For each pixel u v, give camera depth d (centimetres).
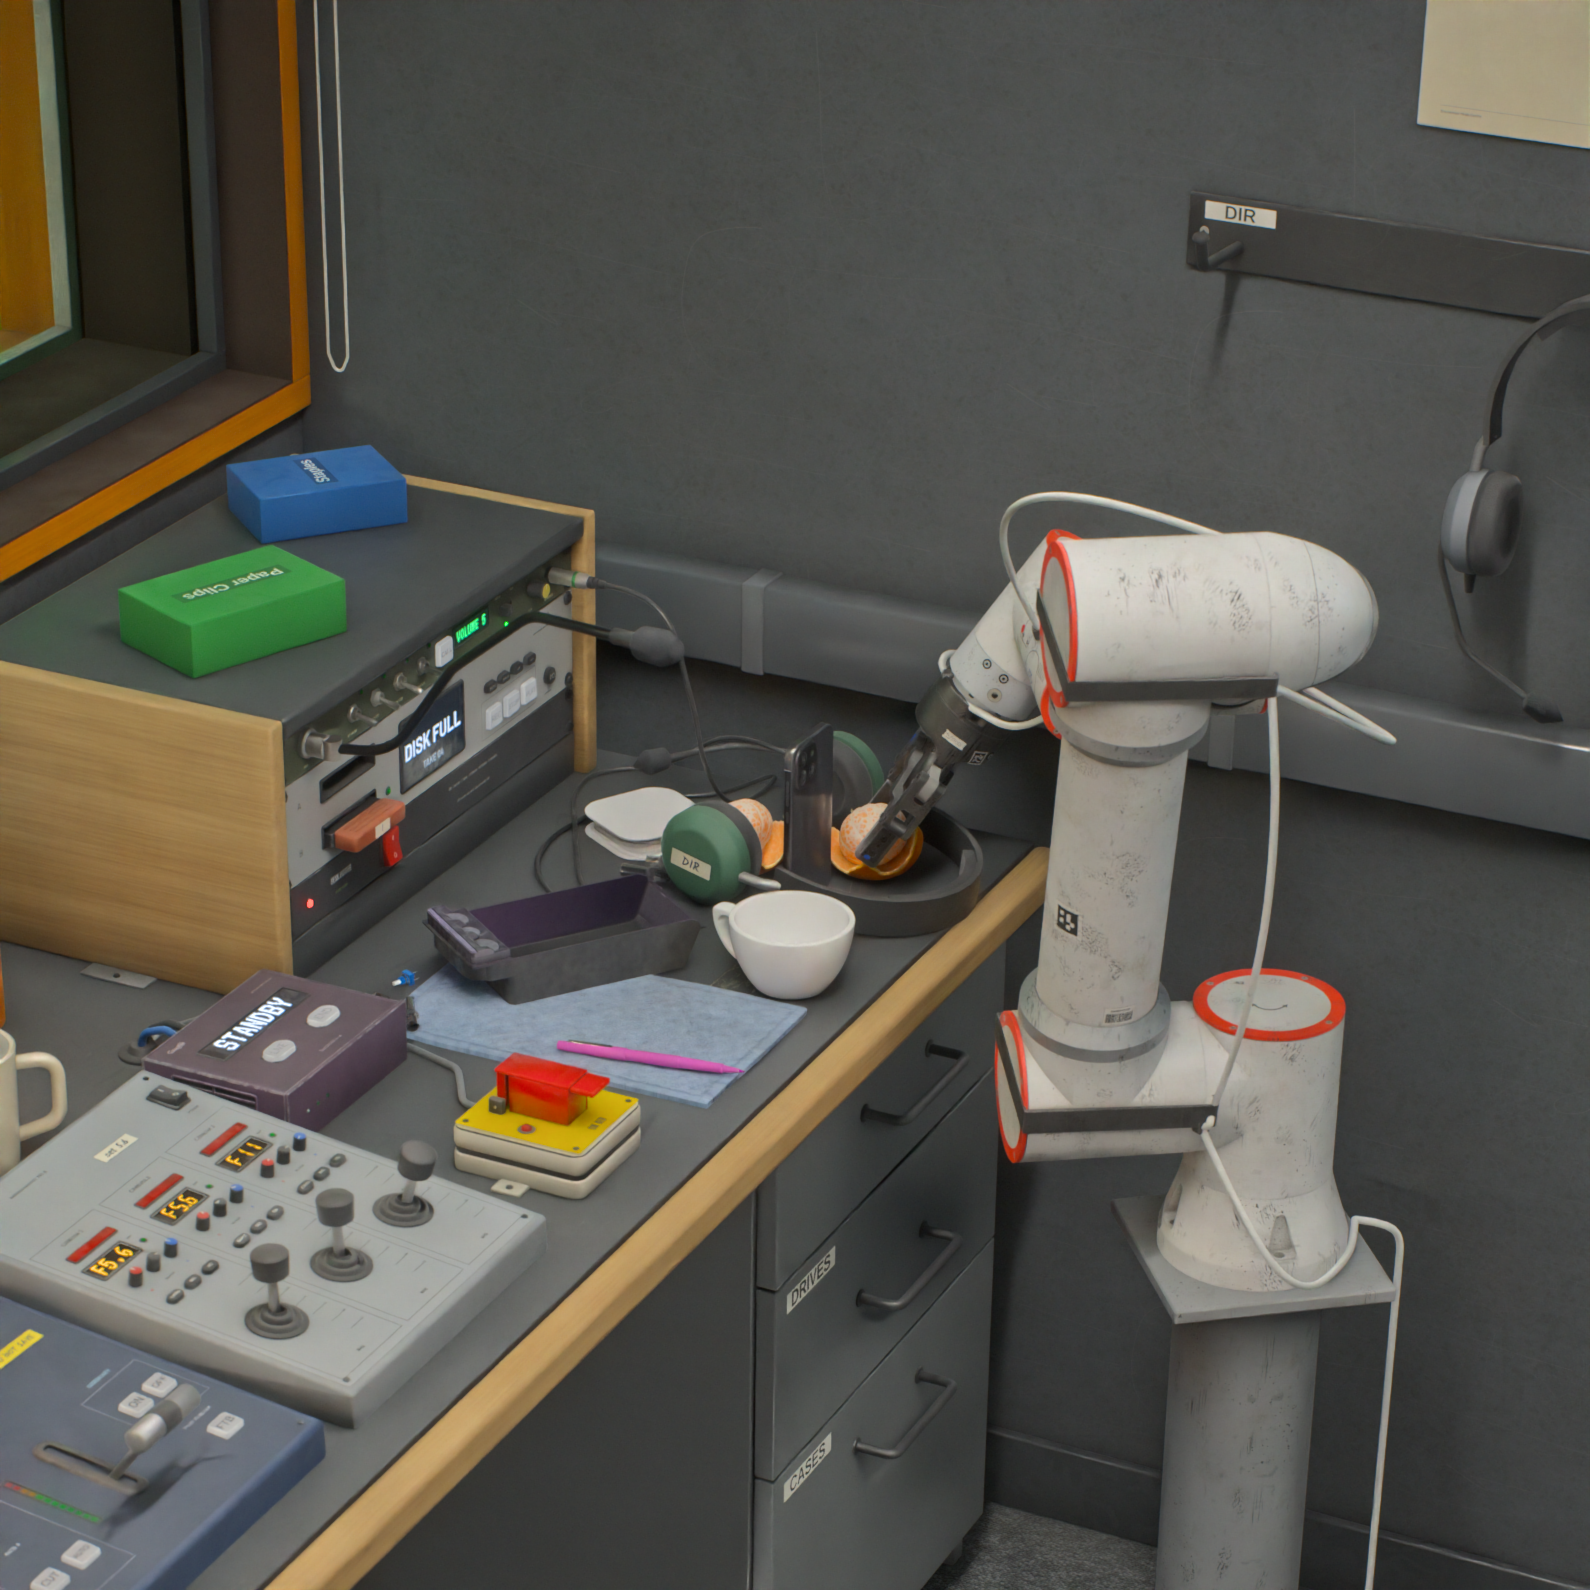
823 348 380.9
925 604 386.5
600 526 398.7
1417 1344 397.9
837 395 382.3
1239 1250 343.9
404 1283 308.8
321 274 400.3
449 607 362.2
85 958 358.4
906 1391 388.2
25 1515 281.9
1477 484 350.3
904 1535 396.0
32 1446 288.2
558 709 386.5
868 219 373.7
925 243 372.3
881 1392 382.6
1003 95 363.4
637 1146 332.4
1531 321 351.8
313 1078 331.7
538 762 385.3
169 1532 282.0
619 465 395.1
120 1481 285.6
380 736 358.6
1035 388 373.6
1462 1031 382.1
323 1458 295.2
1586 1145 381.6
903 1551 396.7
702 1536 369.9
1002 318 372.2
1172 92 356.9
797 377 383.3
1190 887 387.9
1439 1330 396.2
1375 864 378.9
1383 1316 398.2
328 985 344.6
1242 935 387.7
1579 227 346.8
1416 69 347.1
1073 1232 409.2
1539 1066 380.3
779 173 375.6
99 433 388.9
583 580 377.1
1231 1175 342.5
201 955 352.9
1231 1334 348.9
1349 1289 345.2
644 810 380.8
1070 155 363.1
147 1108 324.6
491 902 369.2
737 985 356.5
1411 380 358.5
